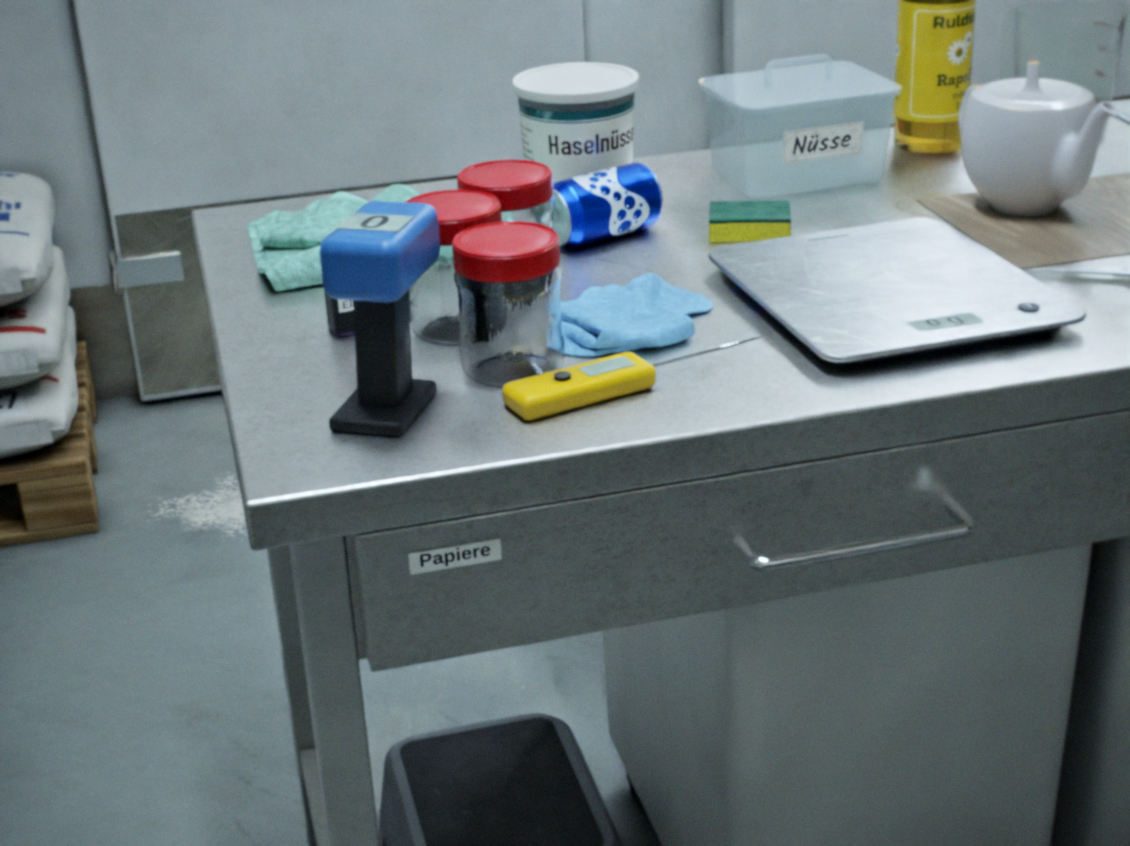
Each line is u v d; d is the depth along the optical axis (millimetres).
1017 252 1555
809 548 1321
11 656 2617
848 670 1588
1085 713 1761
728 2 3445
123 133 3208
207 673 2551
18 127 3236
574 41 3361
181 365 3428
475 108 3366
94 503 2969
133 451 3265
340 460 1226
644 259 1585
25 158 3264
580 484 1234
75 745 2398
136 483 3140
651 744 1943
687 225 1669
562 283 1537
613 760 2312
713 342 1396
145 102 3195
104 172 3230
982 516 1352
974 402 1294
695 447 1246
